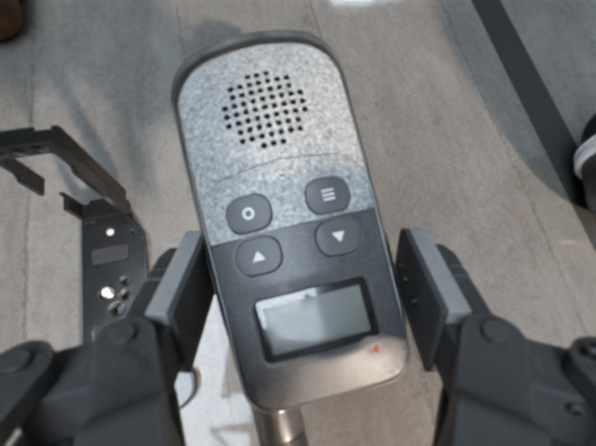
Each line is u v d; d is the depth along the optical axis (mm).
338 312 97
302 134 99
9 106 274
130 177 259
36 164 259
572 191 270
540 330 236
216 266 99
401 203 261
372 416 215
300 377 94
